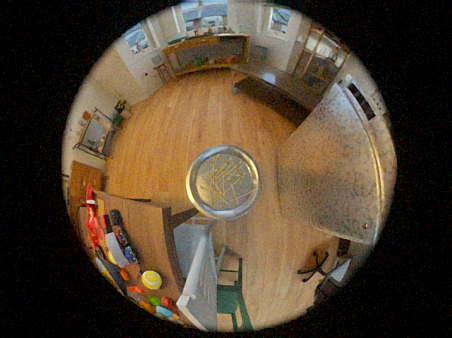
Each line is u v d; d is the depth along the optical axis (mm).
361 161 153
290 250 732
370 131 106
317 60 702
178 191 952
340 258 455
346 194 216
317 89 1154
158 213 216
